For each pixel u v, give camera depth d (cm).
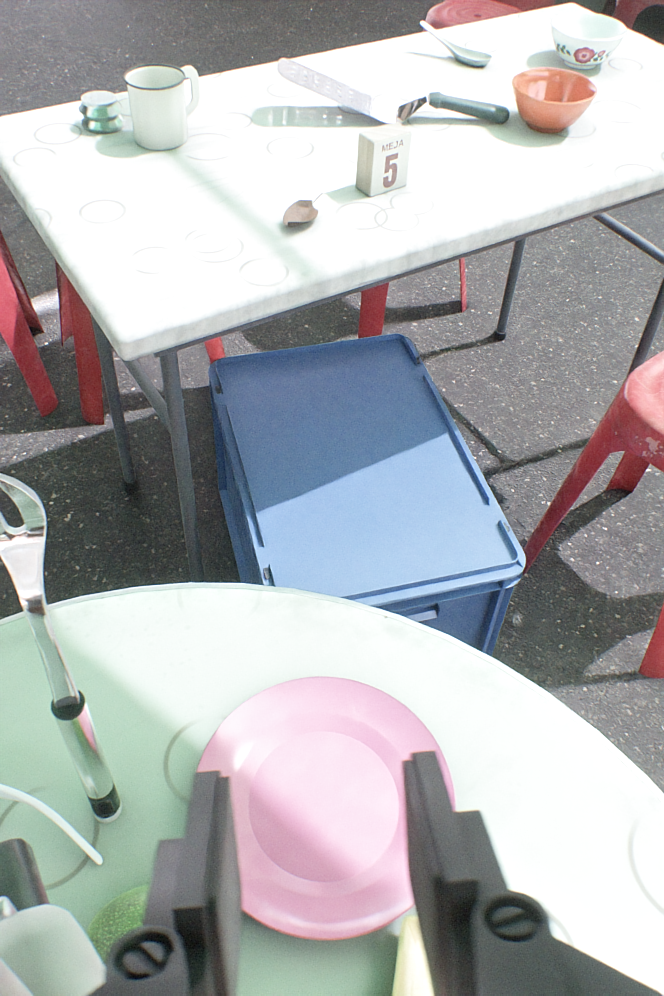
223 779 17.0
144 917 14.5
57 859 56.2
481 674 66.5
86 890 54.9
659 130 133.4
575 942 53.6
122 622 68.8
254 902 53.1
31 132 127.0
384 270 108.7
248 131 129.2
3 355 207.6
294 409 149.5
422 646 68.1
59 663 45.3
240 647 67.6
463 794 59.9
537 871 56.5
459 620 134.4
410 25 366.5
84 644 67.3
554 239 251.2
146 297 99.3
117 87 314.8
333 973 52.1
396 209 114.6
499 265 240.9
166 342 98.0
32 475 180.8
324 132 129.7
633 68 150.1
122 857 56.4
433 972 14.9
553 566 168.0
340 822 57.8
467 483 138.5
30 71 322.3
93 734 50.2
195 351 210.7
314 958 52.6
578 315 225.6
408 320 222.0
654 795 60.3
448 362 210.6
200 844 15.0
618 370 210.3
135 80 122.8
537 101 125.6
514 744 62.6
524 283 235.1
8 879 35.1
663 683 150.9
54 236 108.0
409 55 151.3
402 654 67.5
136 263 104.1
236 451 142.0
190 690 64.9
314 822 57.8
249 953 52.7
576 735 63.2
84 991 20.6
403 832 57.2
